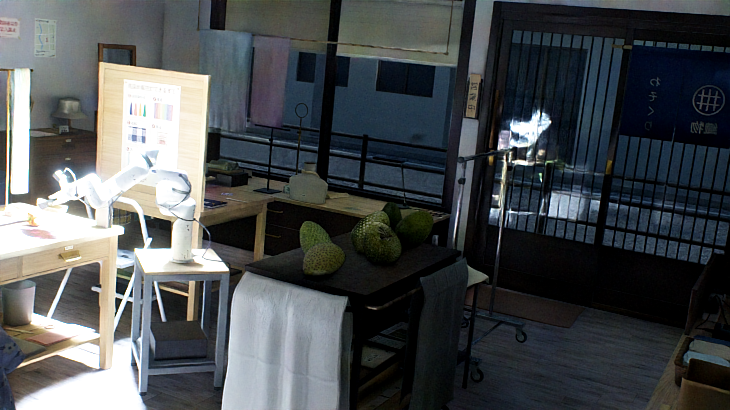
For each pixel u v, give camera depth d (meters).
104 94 4.869
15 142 4.221
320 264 3.154
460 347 5.028
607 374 4.817
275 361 3.125
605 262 6.100
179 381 4.158
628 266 6.024
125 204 4.936
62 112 6.529
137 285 4.204
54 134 6.294
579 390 4.539
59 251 3.800
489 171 6.385
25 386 3.936
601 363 4.987
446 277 3.544
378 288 3.116
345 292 3.057
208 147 7.614
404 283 3.373
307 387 3.074
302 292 3.062
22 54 6.371
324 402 3.054
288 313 3.075
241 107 7.074
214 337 4.801
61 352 4.376
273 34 7.191
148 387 4.055
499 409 4.193
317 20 6.968
